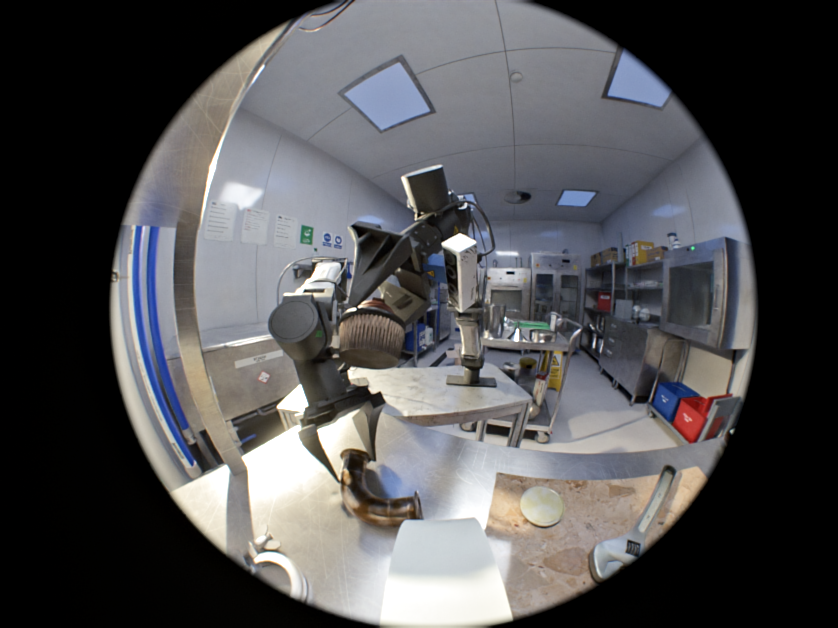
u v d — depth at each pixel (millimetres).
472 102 949
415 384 665
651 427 828
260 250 1129
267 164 977
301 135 1104
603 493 125
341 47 397
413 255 192
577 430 1135
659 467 111
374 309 145
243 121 617
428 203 214
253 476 139
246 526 66
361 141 1391
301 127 1006
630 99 415
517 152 1509
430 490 190
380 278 153
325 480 180
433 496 180
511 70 594
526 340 1149
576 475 174
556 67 466
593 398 1530
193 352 114
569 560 59
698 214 598
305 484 163
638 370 1184
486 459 245
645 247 1421
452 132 1331
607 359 1853
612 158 1116
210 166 51
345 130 1195
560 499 140
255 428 975
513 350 3429
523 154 1522
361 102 900
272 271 1259
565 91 631
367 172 1980
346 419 335
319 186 1545
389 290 251
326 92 726
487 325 1227
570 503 131
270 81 444
